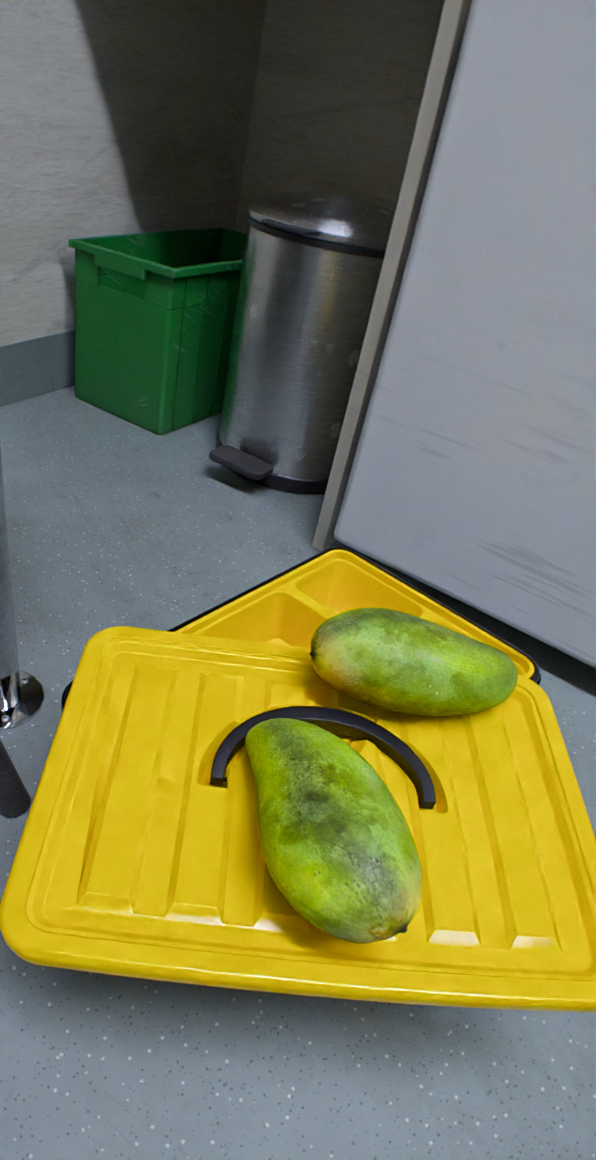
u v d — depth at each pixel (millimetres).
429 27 988
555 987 323
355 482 797
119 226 1125
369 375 759
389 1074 430
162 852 365
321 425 959
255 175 1288
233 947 328
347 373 915
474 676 424
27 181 940
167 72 1027
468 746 442
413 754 422
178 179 1175
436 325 659
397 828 322
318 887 305
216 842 369
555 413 633
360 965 325
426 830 388
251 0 1073
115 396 1124
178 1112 396
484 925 352
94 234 1091
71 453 1021
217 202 1288
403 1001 320
